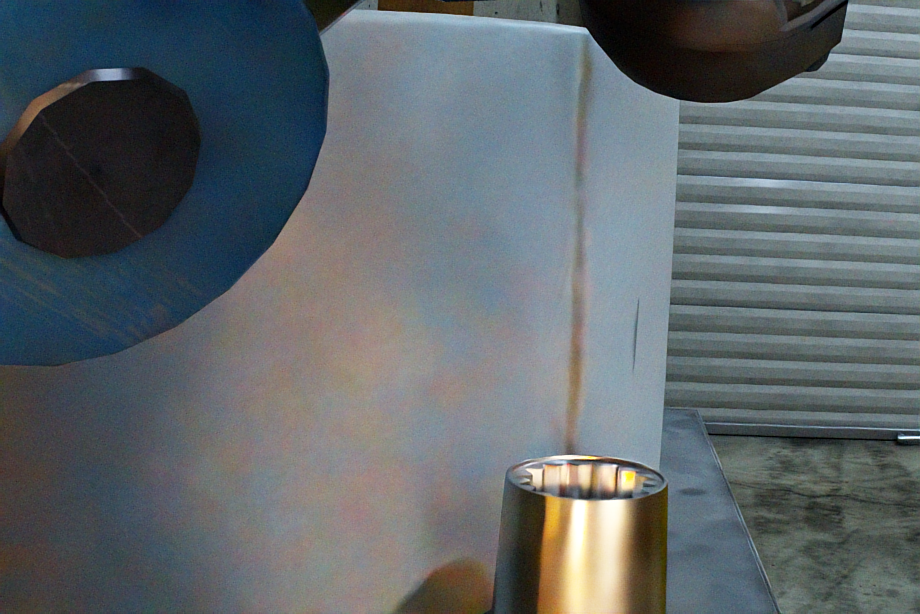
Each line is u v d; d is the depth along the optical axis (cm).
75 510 18.2
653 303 21.9
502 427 19.1
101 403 17.8
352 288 17.7
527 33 18.3
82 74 5.0
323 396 17.9
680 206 388.9
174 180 5.6
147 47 5.2
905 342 388.8
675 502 30.4
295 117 5.8
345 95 17.3
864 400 392.1
